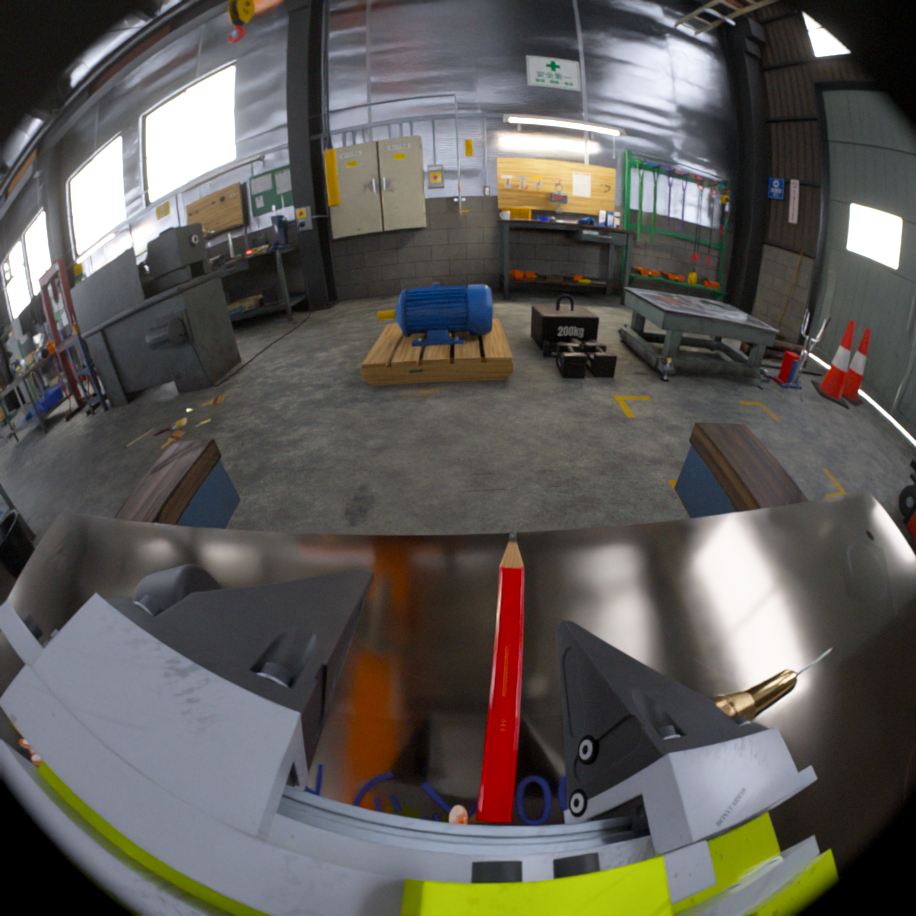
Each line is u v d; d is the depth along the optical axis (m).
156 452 1.519
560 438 1.450
